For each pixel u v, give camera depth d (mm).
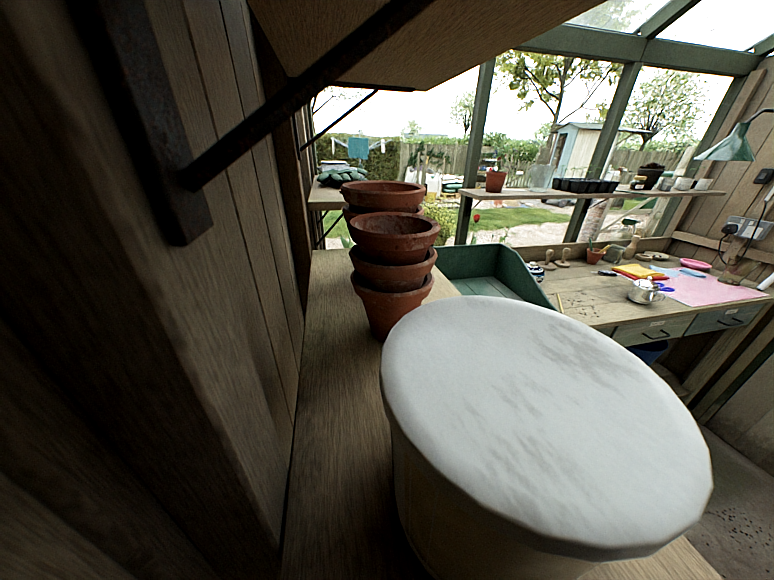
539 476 79
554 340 136
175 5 152
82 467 76
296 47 265
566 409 100
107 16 52
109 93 57
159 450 90
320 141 7561
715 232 1466
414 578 135
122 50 55
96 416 78
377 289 250
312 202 539
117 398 77
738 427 1428
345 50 67
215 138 190
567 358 124
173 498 103
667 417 97
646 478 80
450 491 78
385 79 380
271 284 314
